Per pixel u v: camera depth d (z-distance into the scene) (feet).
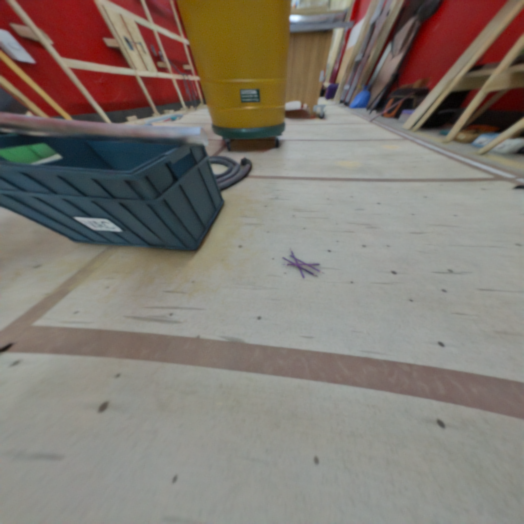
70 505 0.592
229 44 2.232
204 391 0.762
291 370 0.811
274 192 2.174
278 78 2.705
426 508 0.574
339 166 2.824
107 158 1.619
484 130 3.739
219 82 2.561
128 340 0.918
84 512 0.582
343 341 0.901
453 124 4.869
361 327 0.952
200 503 0.574
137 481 0.608
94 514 0.578
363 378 0.788
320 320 0.982
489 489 0.605
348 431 0.674
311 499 0.575
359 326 0.956
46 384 0.804
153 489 0.596
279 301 1.072
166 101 7.712
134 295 1.116
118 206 0.974
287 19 2.389
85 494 0.602
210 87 2.701
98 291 1.143
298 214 1.795
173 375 0.805
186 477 0.607
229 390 0.762
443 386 0.772
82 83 4.747
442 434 0.676
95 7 5.132
